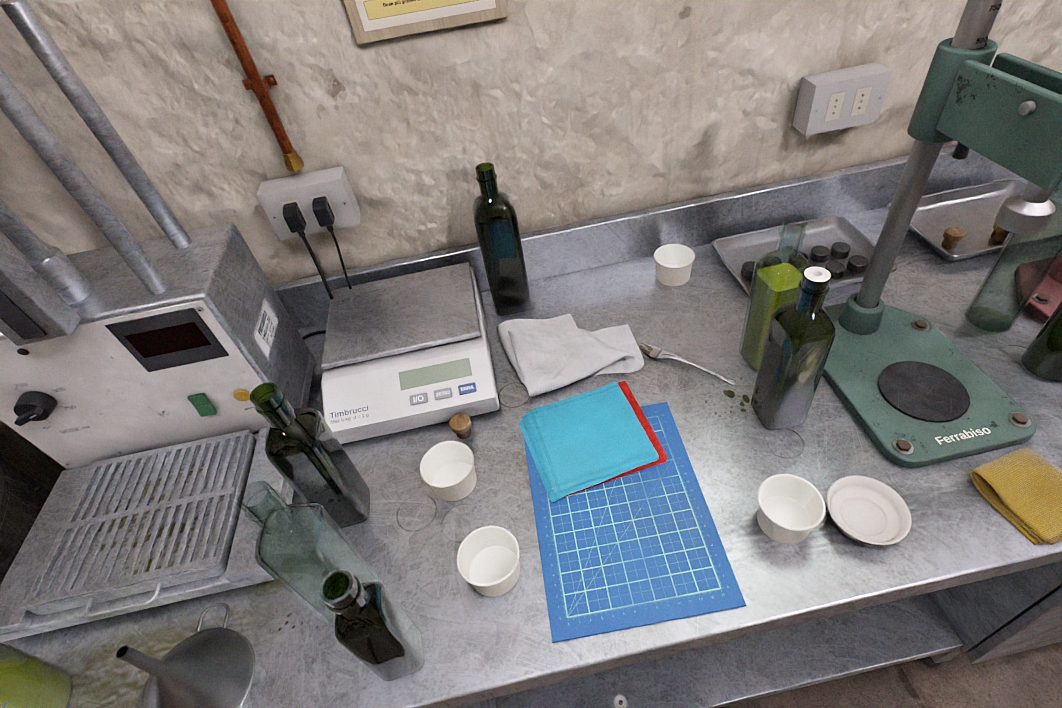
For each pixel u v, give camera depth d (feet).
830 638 3.890
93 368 2.300
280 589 2.275
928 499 2.209
